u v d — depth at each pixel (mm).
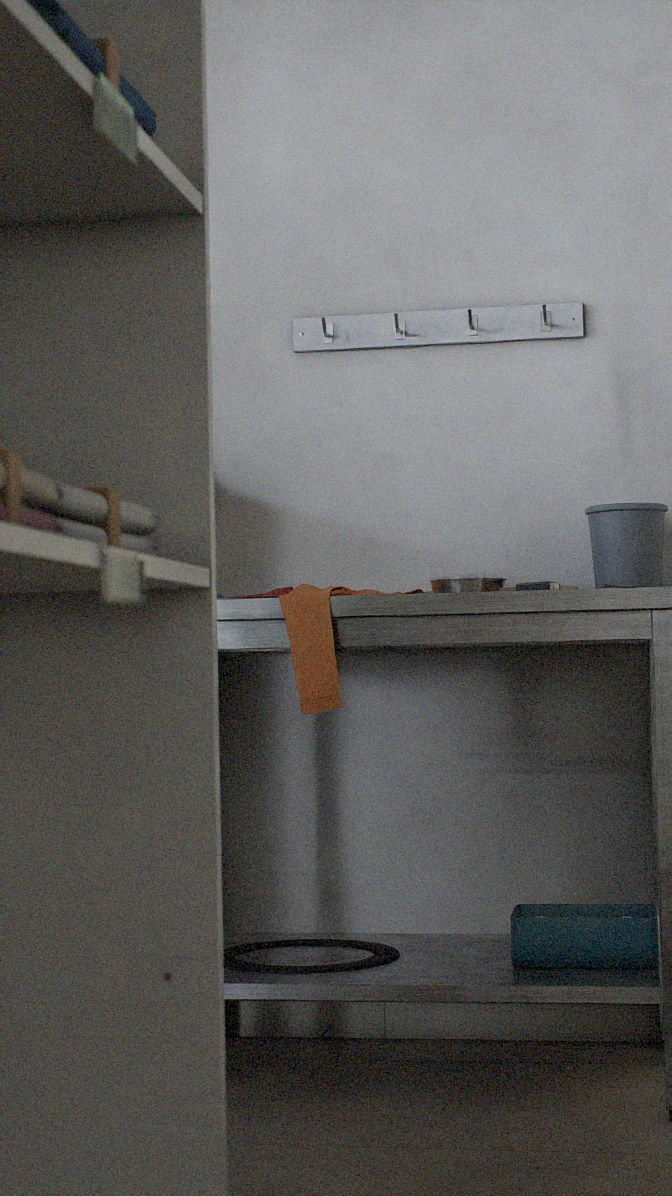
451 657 3540
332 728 3576
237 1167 2633
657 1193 2459
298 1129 2843
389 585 3567
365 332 3579
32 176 1516
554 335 3514
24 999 1654
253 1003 3571
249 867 3594
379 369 3588
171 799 1638
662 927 2844
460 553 3546
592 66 3539
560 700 3500
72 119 1363
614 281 3515
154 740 1642
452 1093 3060
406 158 3596
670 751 2853
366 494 3583
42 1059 1649
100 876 1646
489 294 3556
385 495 3576
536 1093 3047
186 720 1638
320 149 3627
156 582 1526
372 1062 3314
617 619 2884
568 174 3539
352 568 3582
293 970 3050
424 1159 2654
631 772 3471
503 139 3564
